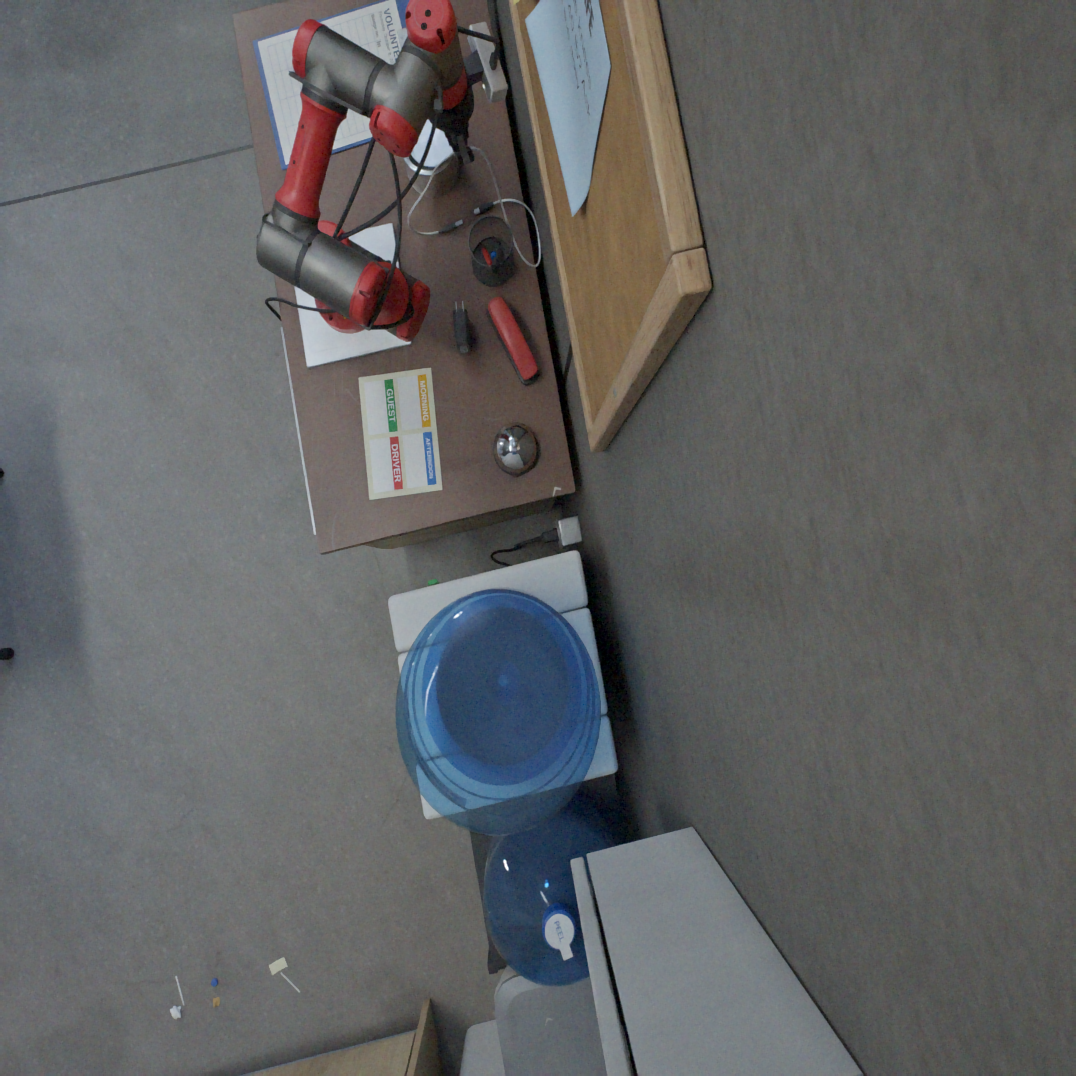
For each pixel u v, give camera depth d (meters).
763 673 0.530
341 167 1.511
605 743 1.240
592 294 0.884
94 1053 2.138
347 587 2.207
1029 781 0.252
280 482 2.221
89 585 2.203
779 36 0.338
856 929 0.435
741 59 0.383
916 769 0.330
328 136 1.027
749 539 0.509
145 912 2.158
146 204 2.259
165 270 2.250
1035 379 0.217
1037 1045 0.276
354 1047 2.133
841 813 0.427
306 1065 1.968
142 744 2.181
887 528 0.318
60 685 2.188
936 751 0.310
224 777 2.178
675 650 0.845
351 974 2.153
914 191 0.259
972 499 0.256
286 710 2.188
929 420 0.274
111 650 2.194
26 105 2.272
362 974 2.153
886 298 0.288
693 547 0.674
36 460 2.220
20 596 2.200
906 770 0.339
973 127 0.225
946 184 0.241
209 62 2.282
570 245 0.993
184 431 2.226
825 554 0.387
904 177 0.263
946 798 0.308
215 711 2.187
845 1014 0.481
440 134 1.428
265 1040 2.142
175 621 2.199
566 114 0.811
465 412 1.488
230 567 2.208
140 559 2.207
